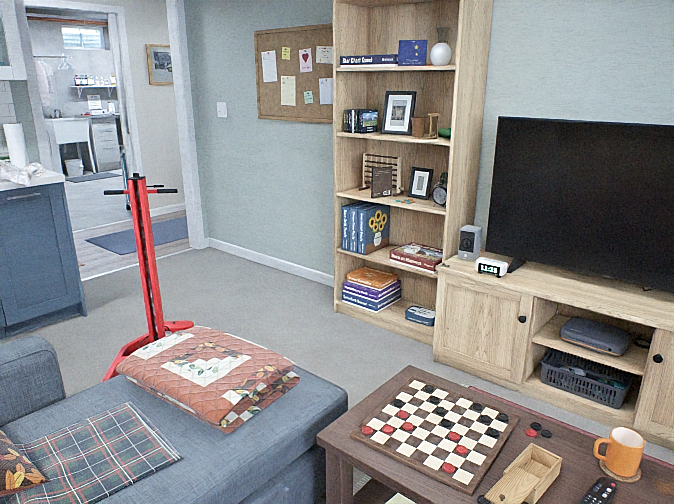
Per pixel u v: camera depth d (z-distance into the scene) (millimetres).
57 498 1186
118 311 3223
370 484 1646
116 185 7169
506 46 2427
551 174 2190
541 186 2231
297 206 3653
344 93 2822
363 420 1495
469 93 2405
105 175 7884
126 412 1512
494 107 2543
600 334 2181
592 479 1264
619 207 2047
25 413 1552
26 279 2832
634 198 2003
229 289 3571
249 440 1420
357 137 2752
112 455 1337
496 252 2452
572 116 2317
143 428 1441
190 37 3930
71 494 1204
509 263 2488
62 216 2907
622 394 2091
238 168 3977
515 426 1463
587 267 2191
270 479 1479
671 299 2072
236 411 1479
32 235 2809
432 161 2813
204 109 4067
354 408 1550
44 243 2868
